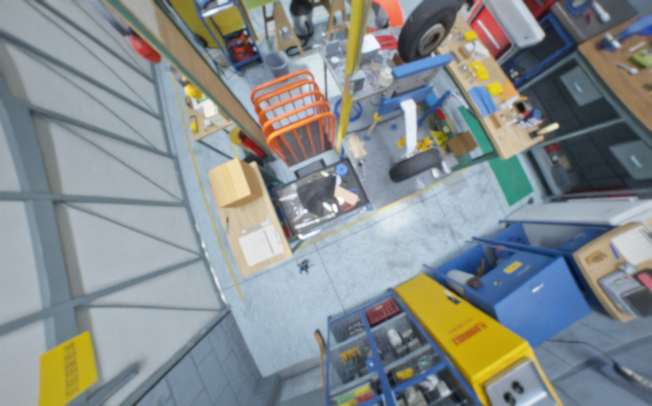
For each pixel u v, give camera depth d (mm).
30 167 743
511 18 1149
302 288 1715
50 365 610
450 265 1559
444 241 1800
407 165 1045
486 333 799
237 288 1699
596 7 1228
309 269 1741
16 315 609
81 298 717
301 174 1828
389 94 863
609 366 696
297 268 1740
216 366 1197
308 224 1036
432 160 987
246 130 1163
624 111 1142
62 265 707
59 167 840
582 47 1171
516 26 1139
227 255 1742
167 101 1967
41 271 664
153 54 524
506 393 623
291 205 1066
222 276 1712
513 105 1062
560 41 1517
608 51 1130
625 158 1209
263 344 1629
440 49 1111
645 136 1121
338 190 1053
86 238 834
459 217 1837
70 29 1235
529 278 903
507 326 853
